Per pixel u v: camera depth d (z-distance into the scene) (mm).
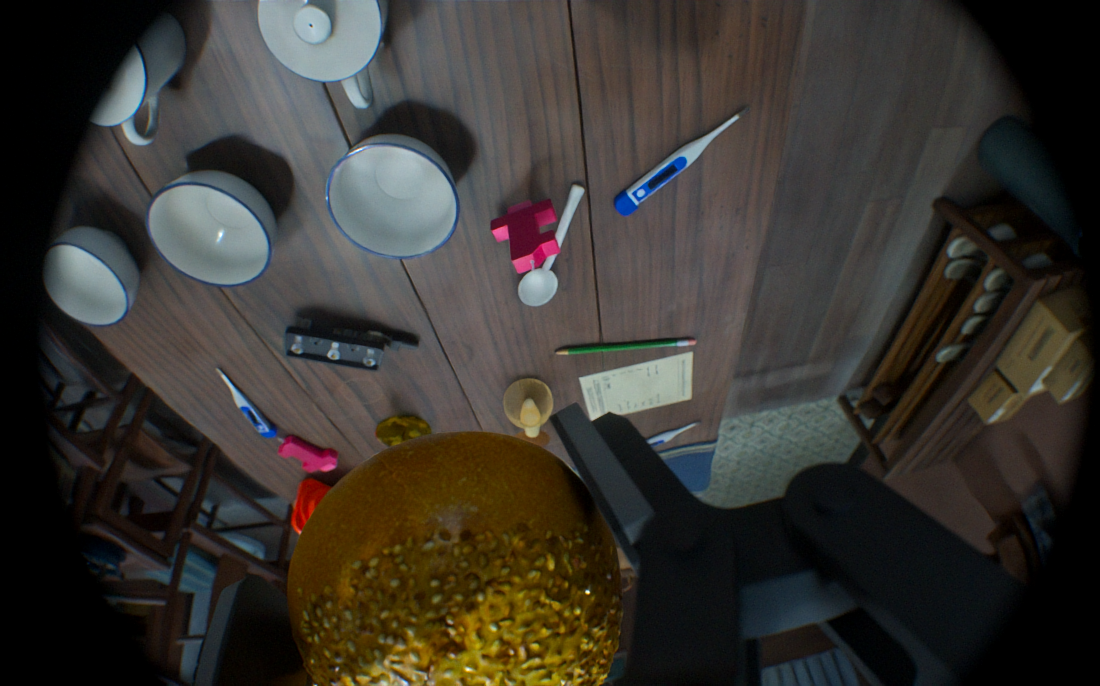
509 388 557
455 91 323
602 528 96
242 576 1640
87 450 1073
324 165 346
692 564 55
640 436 85
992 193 1372
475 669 75
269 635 83
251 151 327
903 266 1574
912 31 970
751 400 2071
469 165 366
